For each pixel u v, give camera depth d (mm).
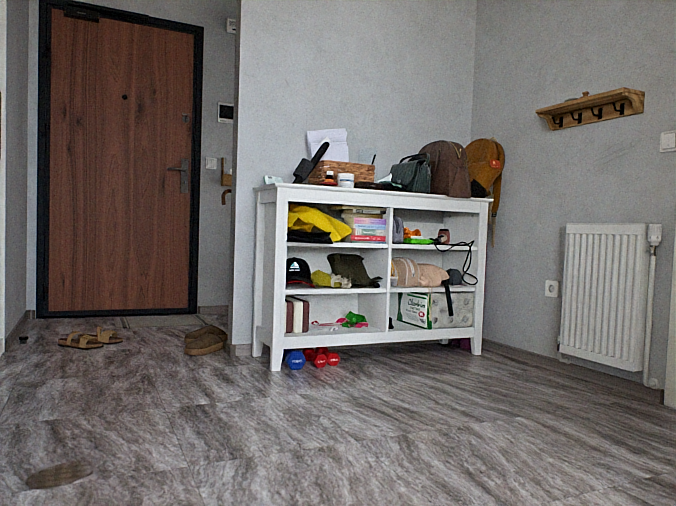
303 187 2420
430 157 2855
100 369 2358
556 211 2650
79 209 3618
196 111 3904
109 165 3681
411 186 2709
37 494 1255
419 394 2158
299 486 1341
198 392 2078
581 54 2527
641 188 2244
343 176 2525
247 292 2718
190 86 3878
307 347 2489
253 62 2662
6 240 2627
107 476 1357
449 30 3145
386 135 3007
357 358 2743
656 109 2189
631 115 2290
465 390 2238
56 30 3499
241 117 2653
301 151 2797
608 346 2259
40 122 3489
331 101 2853
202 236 3984
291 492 1309
